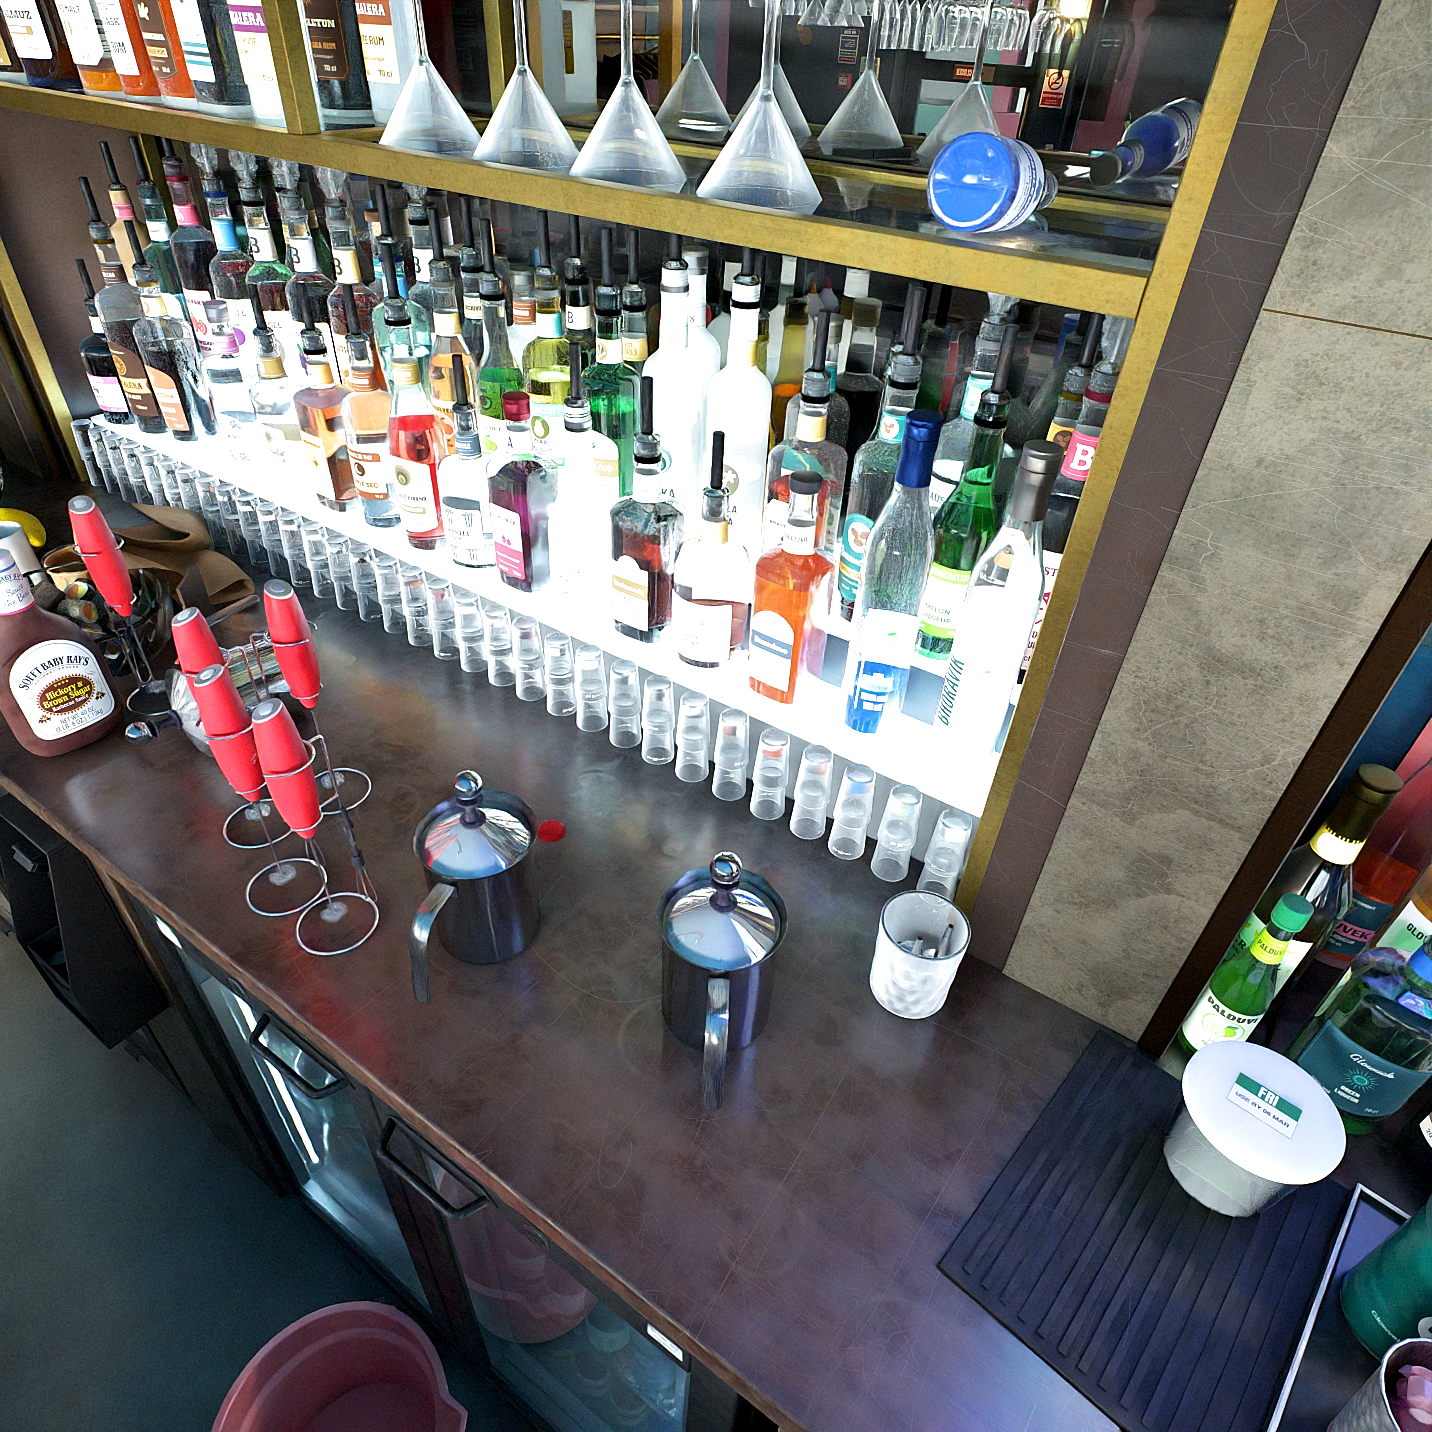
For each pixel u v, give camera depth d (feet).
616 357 3.501
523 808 2.824
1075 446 2.672
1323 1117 2.231
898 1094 2.574
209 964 3.437
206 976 3.695
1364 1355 2.083
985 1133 2.495
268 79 3.208
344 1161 3.957
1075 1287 2.189
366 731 3.725
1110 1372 2.048
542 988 2.798
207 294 4.749
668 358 3.481
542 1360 3.669
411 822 3.330
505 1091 2.530
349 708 3.839
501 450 4.007
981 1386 2.033
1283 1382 2.015
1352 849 2.452
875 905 3.117
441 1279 3.892
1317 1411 1.994
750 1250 2.234
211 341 4.886
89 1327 4.924
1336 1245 2.240
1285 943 2.401
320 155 3.007
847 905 3.111
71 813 3.290
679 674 3.540
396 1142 3.150
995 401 2.740
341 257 4.061
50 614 3.358
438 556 4.193
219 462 4.999
